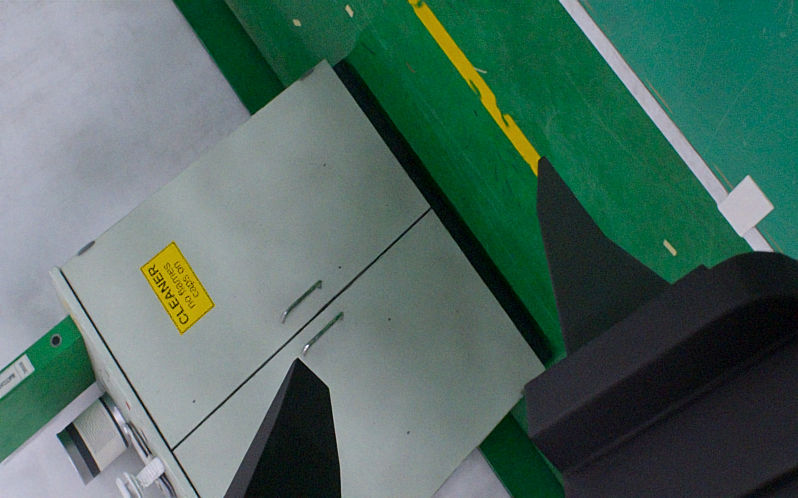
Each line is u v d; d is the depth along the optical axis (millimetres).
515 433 2630
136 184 2667
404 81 2257
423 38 2099
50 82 2721
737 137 432
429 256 2262
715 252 1657
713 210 1611
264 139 2280
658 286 110
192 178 2206
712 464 80
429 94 2192
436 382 2155
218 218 2184
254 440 180
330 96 2359
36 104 2689
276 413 181
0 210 2560
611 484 87
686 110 450
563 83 1777
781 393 78
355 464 2052
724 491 78
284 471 176
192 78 2821
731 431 80
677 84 447
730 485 78
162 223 2152
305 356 2113
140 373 2024
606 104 1706
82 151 2668
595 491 88
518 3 1773
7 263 2514
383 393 2120
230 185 2219
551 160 1924
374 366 2138
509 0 1790
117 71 2778
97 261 2090
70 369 2204
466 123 2121
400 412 2113
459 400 2152
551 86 1810
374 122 2418
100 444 2222
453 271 2262
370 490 2039
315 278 2182
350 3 2291
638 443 87
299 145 2294
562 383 90
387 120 2422
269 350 2100
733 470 78
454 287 2248
